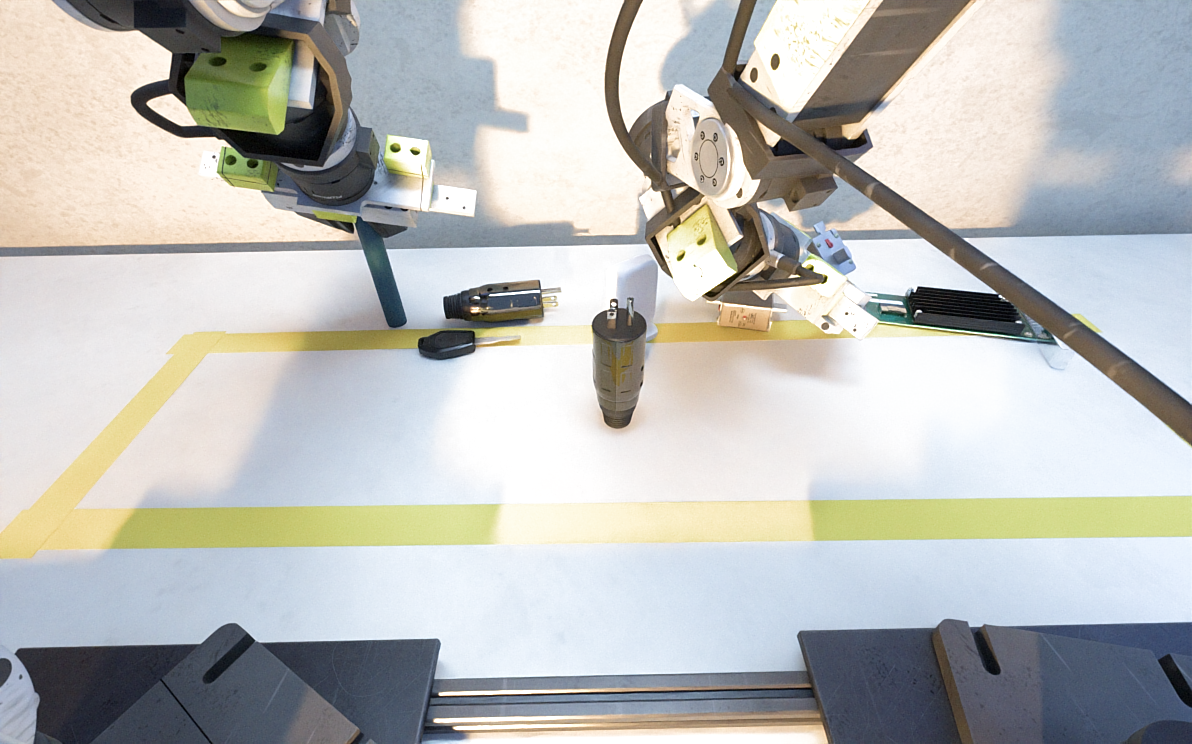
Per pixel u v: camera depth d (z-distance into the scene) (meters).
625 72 0.593
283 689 0.261
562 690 0.274
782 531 0.365
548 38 0.570
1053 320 0.157
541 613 0.325
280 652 0.284
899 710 0.260
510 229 0.712
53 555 0.359
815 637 0.287
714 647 0.309
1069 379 0.479
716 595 0.332
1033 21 0.568
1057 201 0.700
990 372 0.488
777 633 0.314
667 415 0.452
